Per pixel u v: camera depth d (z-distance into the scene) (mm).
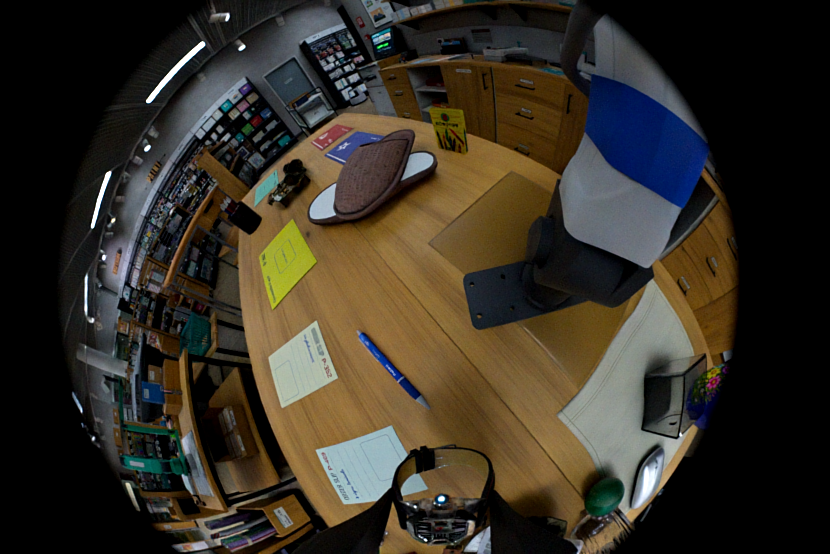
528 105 723
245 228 494
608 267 72
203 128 2177
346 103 3657
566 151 759
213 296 2390
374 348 240
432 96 1480
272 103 2953
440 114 278
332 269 327
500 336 203
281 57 2084
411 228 302
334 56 2681
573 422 130
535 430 147
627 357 124
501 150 307
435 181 326
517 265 214
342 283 307
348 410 227
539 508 93
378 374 234
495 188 278
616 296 75
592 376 140
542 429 144
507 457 145
